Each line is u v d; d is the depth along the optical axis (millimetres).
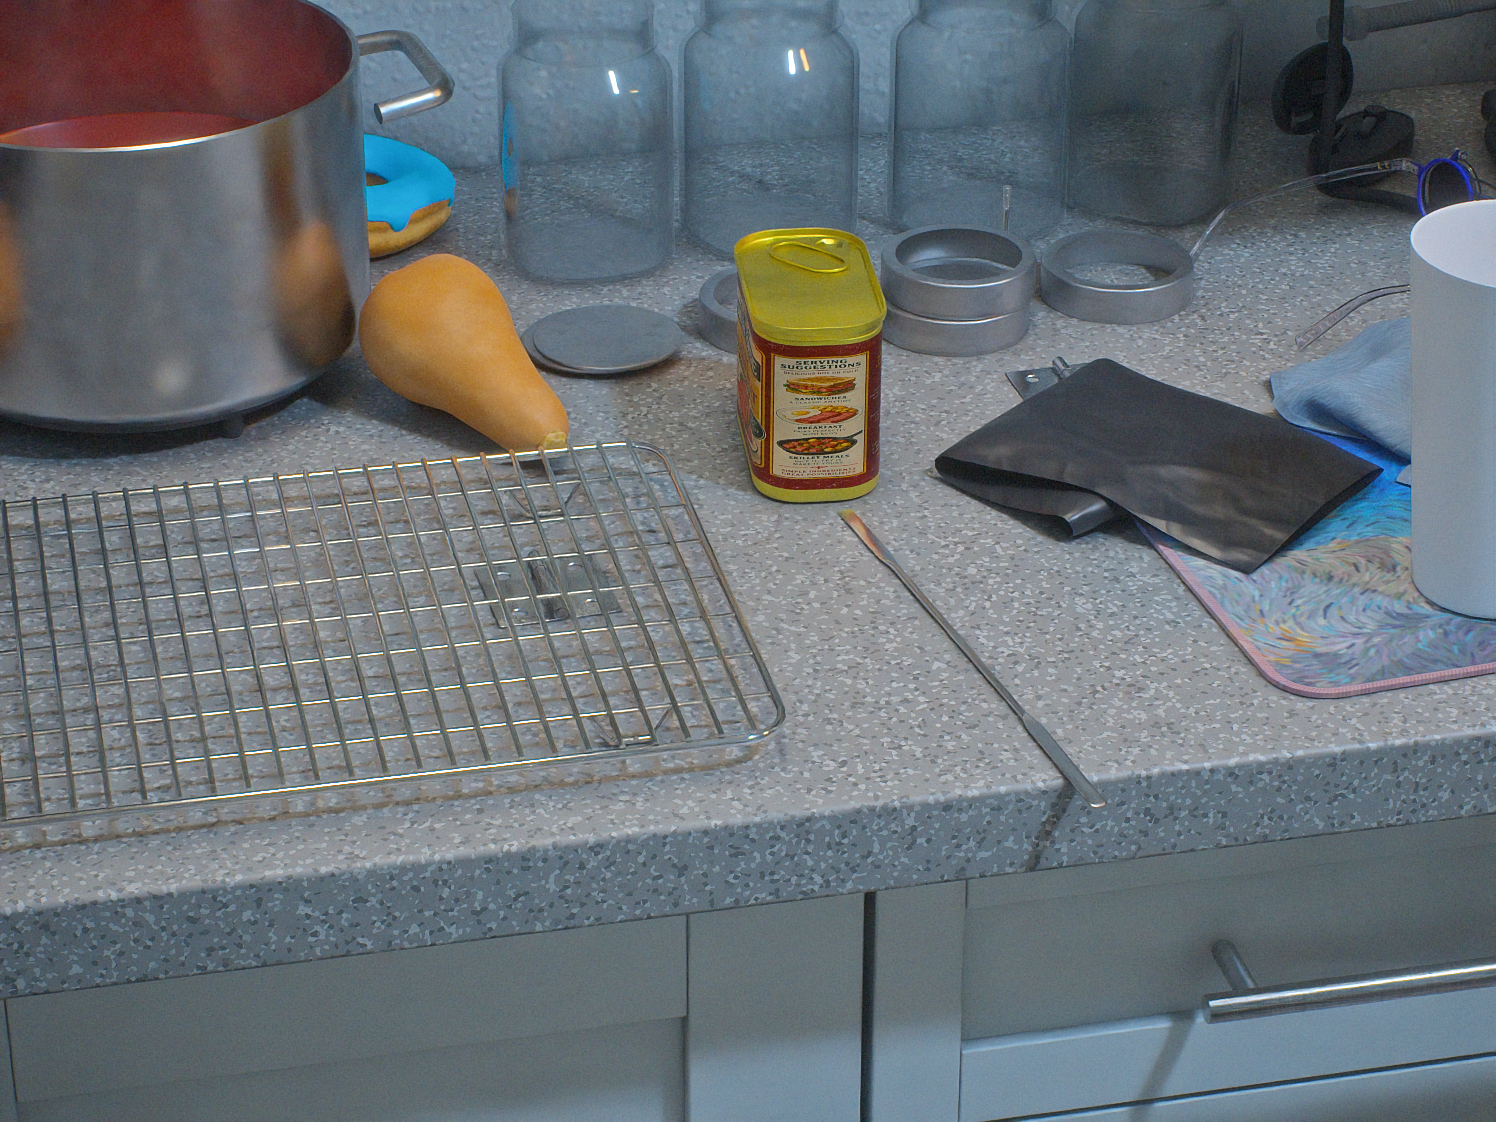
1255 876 1514
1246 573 1547
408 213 1813
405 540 1577
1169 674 1482
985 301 1724
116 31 1752
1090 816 1423
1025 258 1746
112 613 1487
